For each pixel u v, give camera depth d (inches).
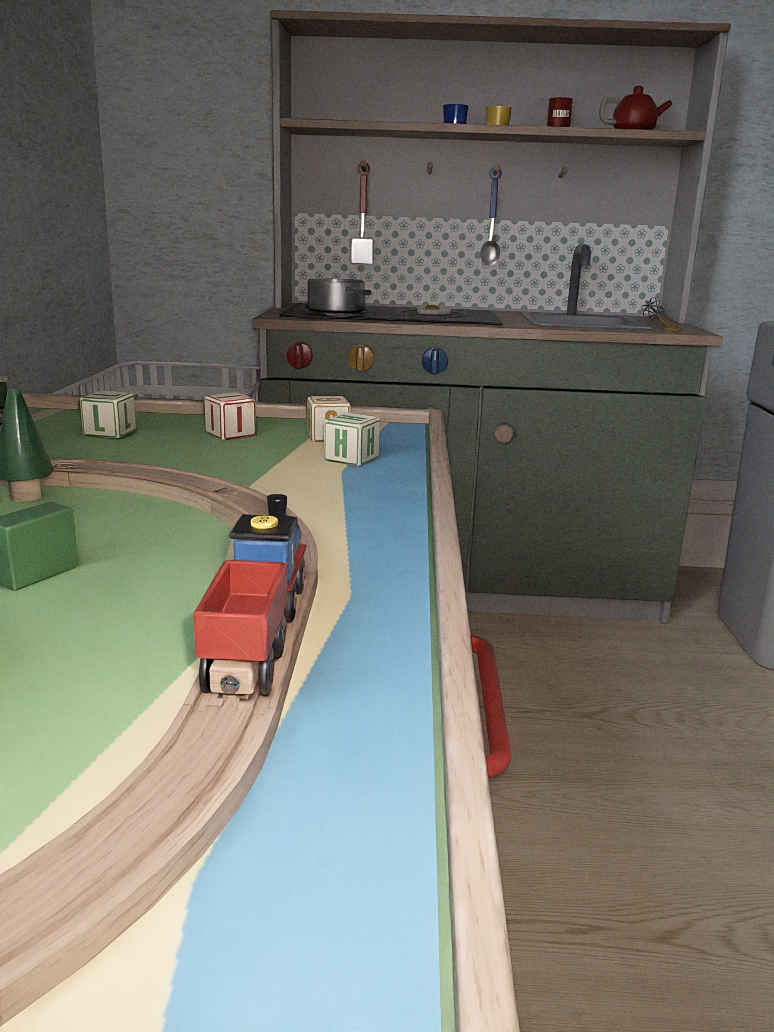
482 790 11.95
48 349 53.92
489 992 8.78
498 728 18.45
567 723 46.80
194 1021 8.94
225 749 12.78
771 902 34.68
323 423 32.44
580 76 57.58
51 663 15.95
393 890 10.79
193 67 59.34
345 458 29.65
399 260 62.02
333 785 12.77
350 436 29.30
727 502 68.04
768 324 53.69
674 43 55.81
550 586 57.82
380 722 14.43
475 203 60.53
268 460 29.99
